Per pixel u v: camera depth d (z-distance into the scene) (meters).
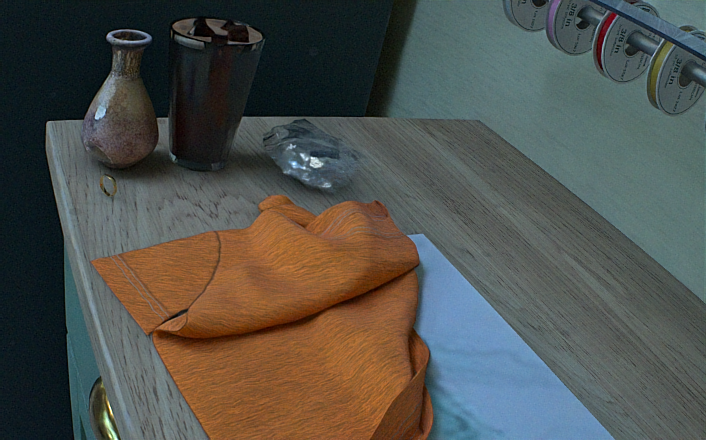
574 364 0.520
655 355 0.552
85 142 0.590
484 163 0.819
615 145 0.752
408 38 1.085
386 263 0.529
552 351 0.529
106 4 0.822
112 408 0.416
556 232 0.708
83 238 0.517
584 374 0.511
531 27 0.713
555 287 0.613
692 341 0.584
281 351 0.456
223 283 0.499
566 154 0.819
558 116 0.825
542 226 0.712
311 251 0.520
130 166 0.628
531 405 0.467
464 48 0.969
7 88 0.816
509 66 0.893
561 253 0.671
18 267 0.965
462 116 0.986
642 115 0.714
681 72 0.548
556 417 0.460
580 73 0.787
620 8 0.498
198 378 0.418
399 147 0.801
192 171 0.646
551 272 0.634
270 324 0.467
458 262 0.613
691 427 0.477
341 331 0.470
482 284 0.591
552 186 0.809
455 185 0.748
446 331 0.521
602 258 0.682
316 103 1.059
